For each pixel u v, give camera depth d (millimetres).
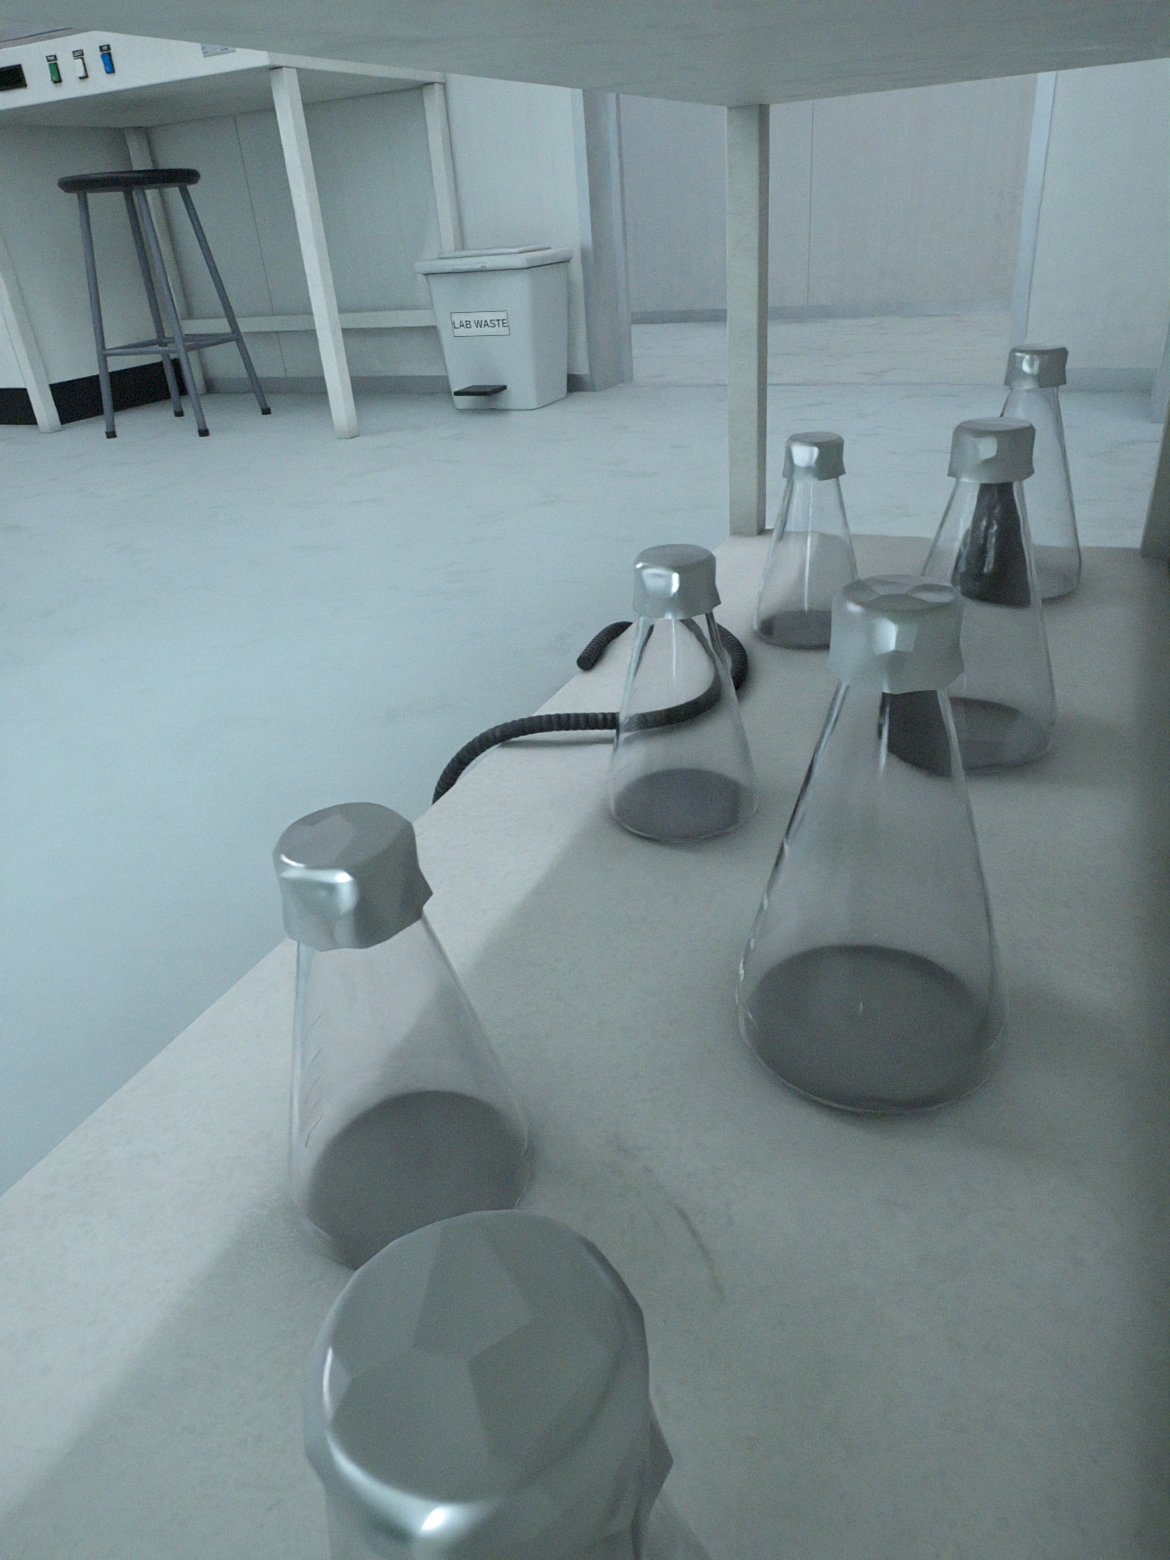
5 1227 360
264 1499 276
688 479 1819
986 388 2371
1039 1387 287
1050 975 433
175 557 1619
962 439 534
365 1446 111
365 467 2110
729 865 521
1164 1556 250
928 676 321
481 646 1191
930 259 3626
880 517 1528
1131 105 2012
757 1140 369
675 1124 378
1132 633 738
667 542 1496
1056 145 2090
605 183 2584
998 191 3451
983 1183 346
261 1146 383
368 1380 117
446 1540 105
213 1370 309
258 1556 265
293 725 1039
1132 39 610
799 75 654
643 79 605
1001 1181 346
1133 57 719
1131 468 1665
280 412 2828
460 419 2523
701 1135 372
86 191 2443
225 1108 401
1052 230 2159
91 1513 276
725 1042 412
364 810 307
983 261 3561
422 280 2808
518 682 1092
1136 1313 303
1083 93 2034
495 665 1138
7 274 2629
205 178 2944
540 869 530
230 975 696
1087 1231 328
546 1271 127
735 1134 372
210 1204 362
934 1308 309
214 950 722
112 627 1346
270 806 896
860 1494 267
